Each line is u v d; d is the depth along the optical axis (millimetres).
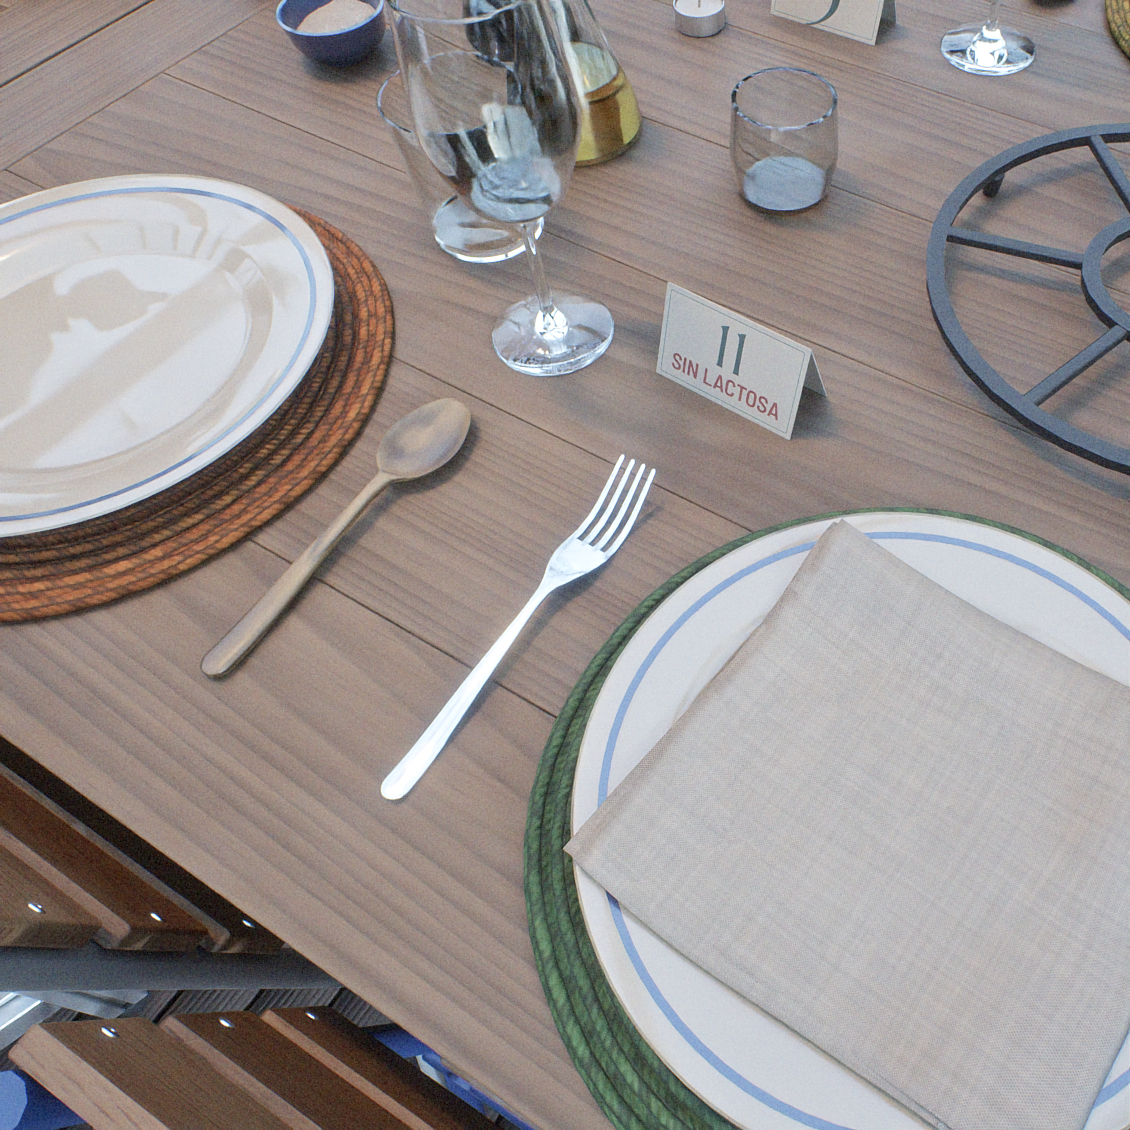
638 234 626
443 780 431
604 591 483
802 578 449
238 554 496
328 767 435
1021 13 767
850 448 532
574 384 557
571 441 535
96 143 679
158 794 429
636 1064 364
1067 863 387
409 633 471
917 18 763
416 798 427
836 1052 348
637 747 411
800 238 624
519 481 520
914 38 748
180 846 416
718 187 652
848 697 431
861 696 431
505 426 541
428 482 520
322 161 668
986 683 429
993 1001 358
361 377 553
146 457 498
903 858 393
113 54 738
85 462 509
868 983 366
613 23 760
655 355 569
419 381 559
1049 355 569
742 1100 339
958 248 619
